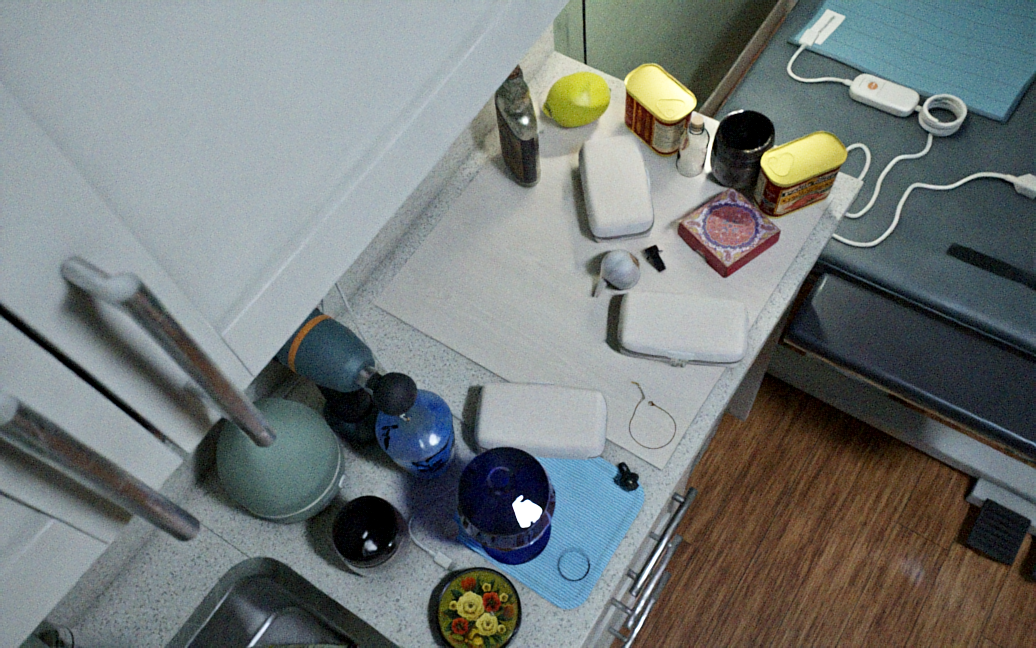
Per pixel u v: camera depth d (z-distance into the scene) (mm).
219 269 437
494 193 1294
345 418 1104
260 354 487
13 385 356
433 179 1271
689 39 1997
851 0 1738
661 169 1289
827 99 1648
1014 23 1679
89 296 365
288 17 397
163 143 370
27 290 340
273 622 1180
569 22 1441
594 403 1086
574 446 1065
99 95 335
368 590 1057
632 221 1201
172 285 402
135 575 1089
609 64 1668
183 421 458
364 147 491
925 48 1674
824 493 1950
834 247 1514
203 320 432
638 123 1288
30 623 439
